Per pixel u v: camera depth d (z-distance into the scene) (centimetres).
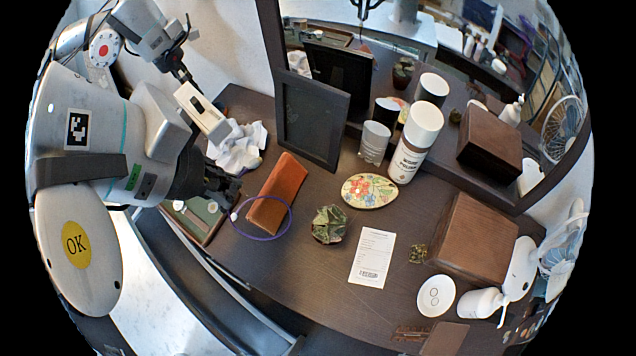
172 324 44.2
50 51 15.5
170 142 18.1
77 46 27.2
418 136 39.2
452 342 33.6
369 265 48.0
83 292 6.1
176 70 47.2
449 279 42.0
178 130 18.1
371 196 52.2
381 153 54.4
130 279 49.8
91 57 28.5
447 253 38.9
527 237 41.8
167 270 123.9
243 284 58.4
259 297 116.8
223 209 29.3
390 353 93.5
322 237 43.2
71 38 22.9
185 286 119.2
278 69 47.3
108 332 85.7
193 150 25.7
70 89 8.5
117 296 9.4
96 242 9.5
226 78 81.2
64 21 73.4
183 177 23.6
